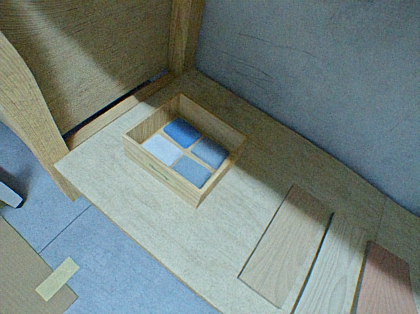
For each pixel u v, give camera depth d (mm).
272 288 491
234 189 619
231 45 737
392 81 528
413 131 570
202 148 634
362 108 617
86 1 449
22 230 662
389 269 558
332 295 501
